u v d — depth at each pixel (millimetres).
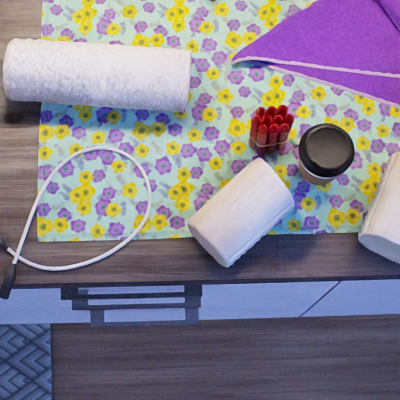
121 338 2124
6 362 2103
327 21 1305
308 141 1162
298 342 2126
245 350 2121
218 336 2127
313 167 1159
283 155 1270
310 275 1239
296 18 1296
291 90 1288
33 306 1673
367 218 1213
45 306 1677
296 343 2125
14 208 1253
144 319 1944
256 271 1240
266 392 2103
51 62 1216
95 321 1745
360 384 2108
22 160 1267
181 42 1301
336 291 1578
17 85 1220
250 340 2126
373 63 1295
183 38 1303
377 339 2129
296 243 1247
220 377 2108
